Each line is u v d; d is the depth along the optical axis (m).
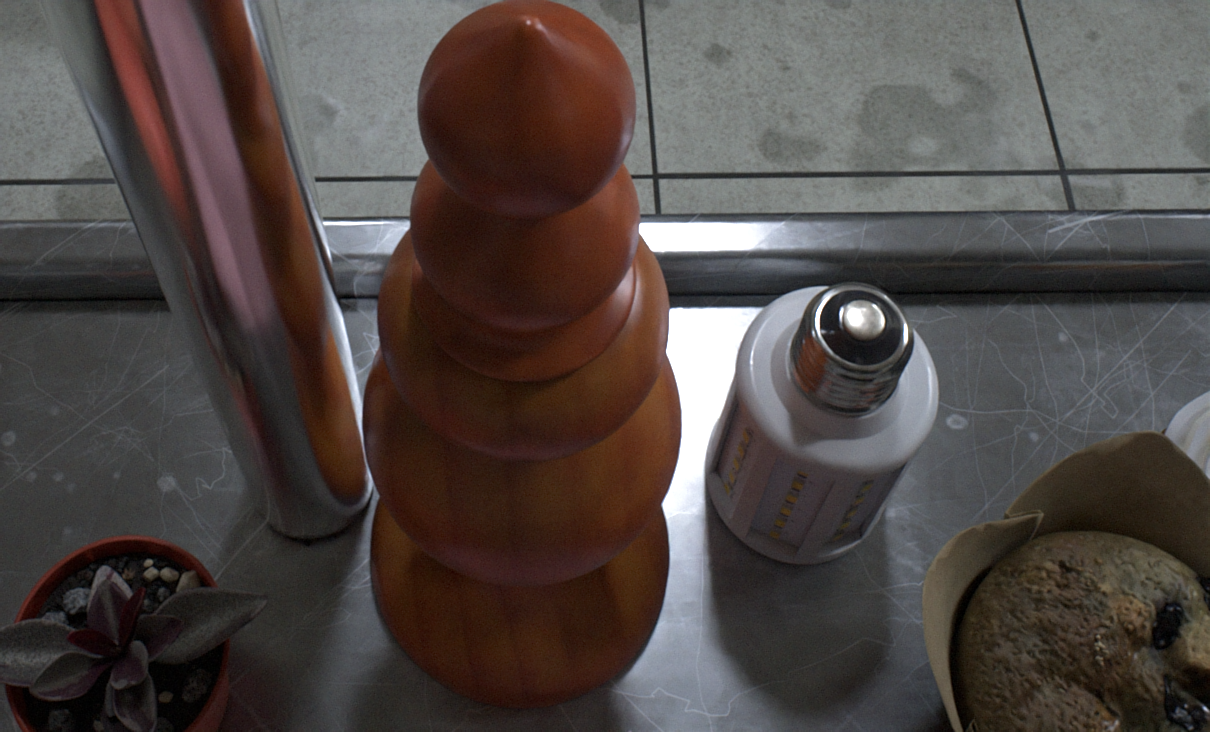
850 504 0.397
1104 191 1.481
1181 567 0.380
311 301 0.323
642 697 0.409
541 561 0.322
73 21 0.228
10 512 0.442
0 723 0.409
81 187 1.512
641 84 1.567
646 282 0.294
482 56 0.226
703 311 0.474
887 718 0.404
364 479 0.425
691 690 0.409
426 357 0.286
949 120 1.532
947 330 0.468
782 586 0.425
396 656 0.416
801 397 0.371
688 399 0.457
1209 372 0.458
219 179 0.266
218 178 0.266
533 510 0.316
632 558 0.410
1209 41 1.581
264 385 0.340
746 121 1.538
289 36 1.614
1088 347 0.464
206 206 0.272
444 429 0.288
